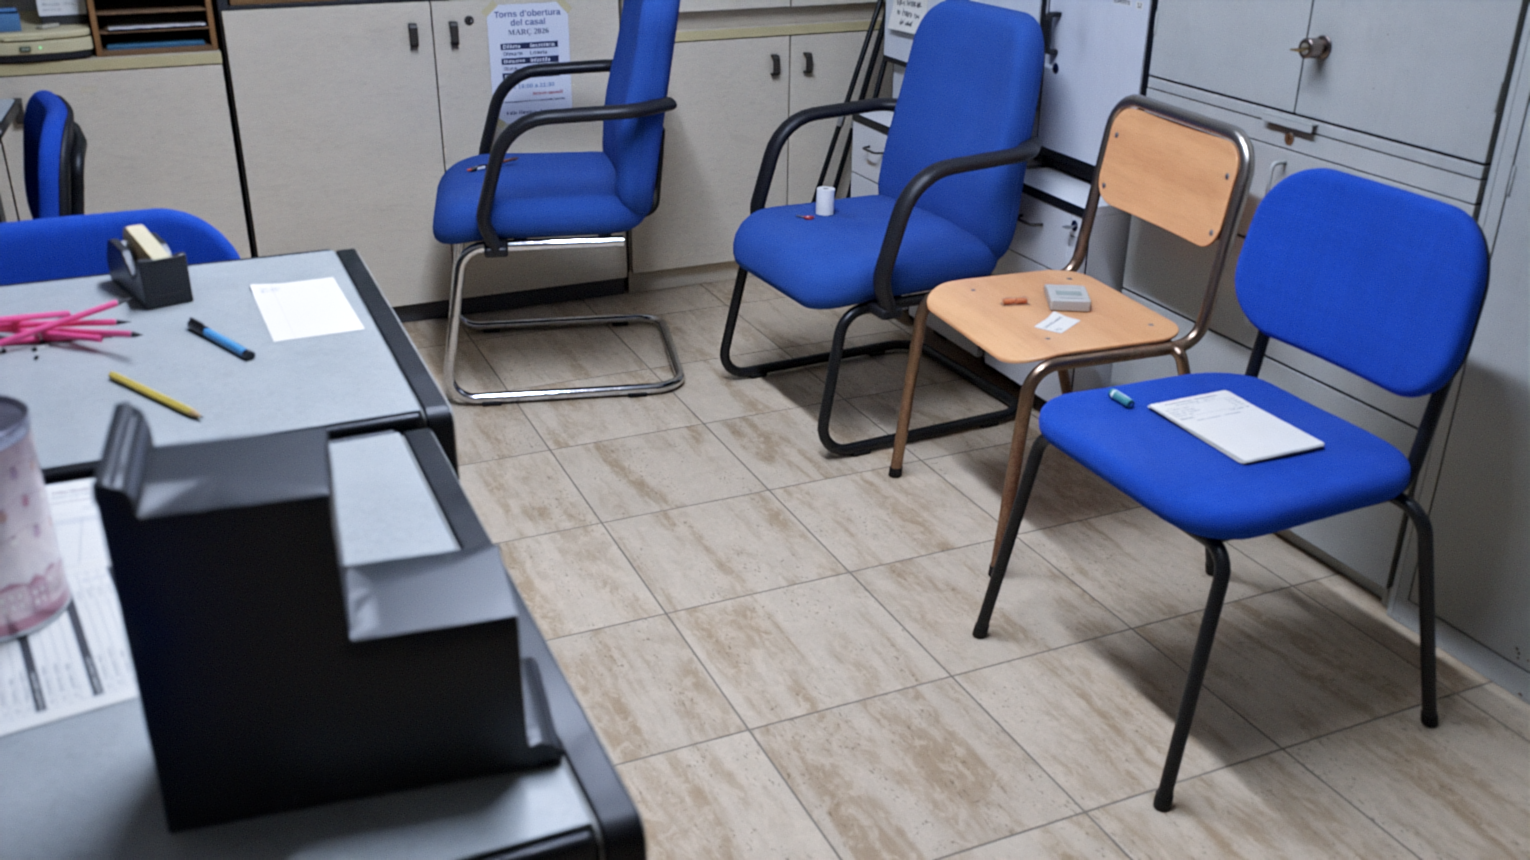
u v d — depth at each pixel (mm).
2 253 1766
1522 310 2082
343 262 1801
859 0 3853
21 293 1677
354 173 3476
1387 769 2037
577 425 3124
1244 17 2500
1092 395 2172
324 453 791
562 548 2614
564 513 2741
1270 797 1978
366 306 1651
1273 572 2555
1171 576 2539
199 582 748
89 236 1805
